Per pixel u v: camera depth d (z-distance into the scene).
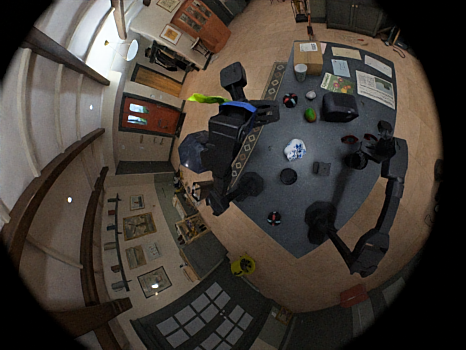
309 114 0.324
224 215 1.811
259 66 1.158
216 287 1.004
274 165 0.543
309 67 0.250
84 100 0.556
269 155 0.568
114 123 1.686
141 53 1.753
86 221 0.588
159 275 0.874
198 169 1.576
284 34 0.610
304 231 0.355
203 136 1.721
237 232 1.553
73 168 0.547
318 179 0.345
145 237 1.442
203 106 2.365
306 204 0.380
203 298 0.735
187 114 3.064
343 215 0.202
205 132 1.849
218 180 0.199
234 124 0.101
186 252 1.382
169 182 3.597
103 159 1.696
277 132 0.522
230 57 1.609
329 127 0.288
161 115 3.118
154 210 2.203
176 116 3.541
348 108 0.145
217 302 0.687
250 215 0.651
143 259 1.005
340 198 0.236
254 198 0.638
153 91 2.323
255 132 1.357
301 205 0.402
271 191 0.551
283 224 0.464
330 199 0.280
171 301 0.506
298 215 0.405
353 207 0.166
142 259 0.994
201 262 1.282
